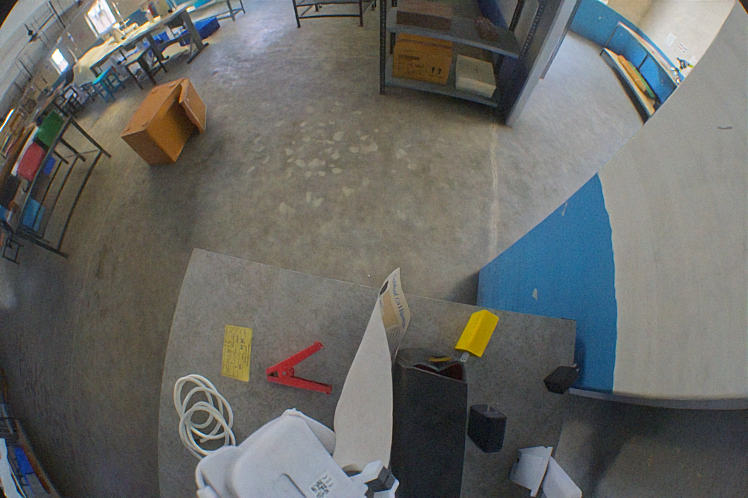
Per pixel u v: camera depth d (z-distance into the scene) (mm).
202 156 1559
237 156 1539
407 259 1308
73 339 1090
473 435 338
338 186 1443
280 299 448
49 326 1089
